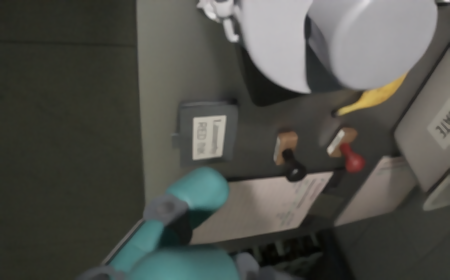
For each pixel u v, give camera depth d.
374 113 0.517
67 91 1.202
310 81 0.105
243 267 0.074
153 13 0.280
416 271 0.892
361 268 1.140
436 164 0.470
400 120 0.563
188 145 0.387
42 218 1.621
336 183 0.630
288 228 0.694
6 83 1.086
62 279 2.111
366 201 0.749
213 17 0.096
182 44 0.311
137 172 1.650
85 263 2.069
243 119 0.414
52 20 1.013
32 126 1.241
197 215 0.112
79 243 1.890
